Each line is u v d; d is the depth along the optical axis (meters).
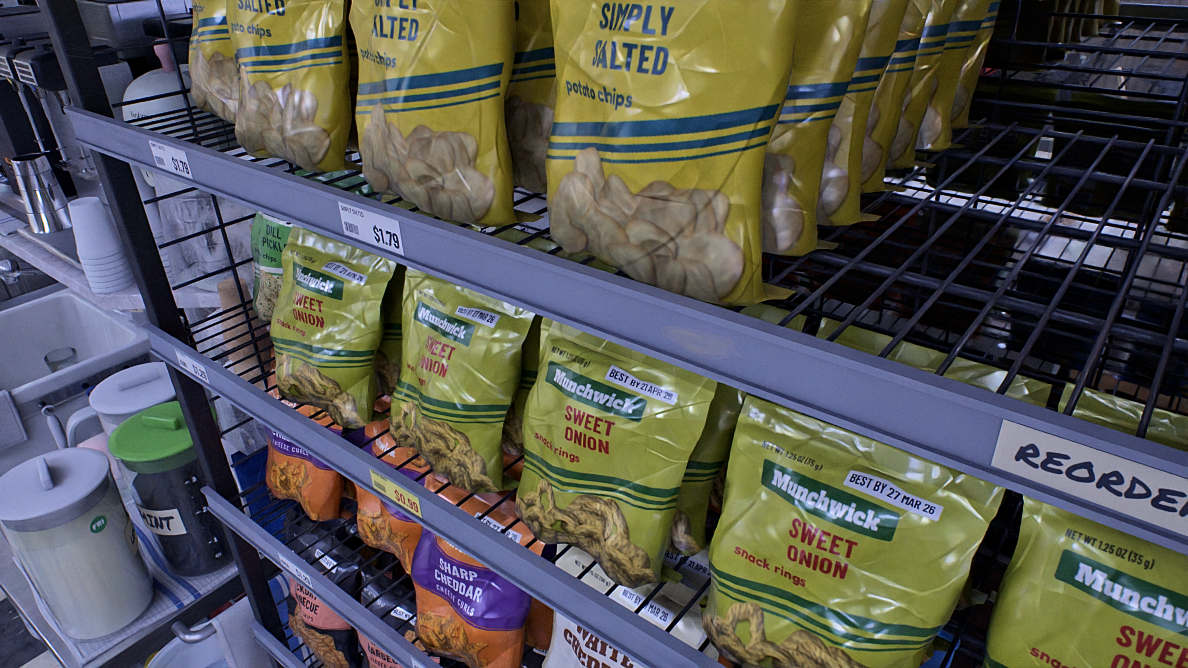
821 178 0.457
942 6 0.543
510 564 0.577
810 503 0.448
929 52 0.552
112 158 0.795
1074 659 0.393
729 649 0.489
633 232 0.410
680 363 0.384
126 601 1.185
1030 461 0.295
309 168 0.614
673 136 0.371
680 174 0.379
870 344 0.552
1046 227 0.482
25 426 1.908
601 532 0.558
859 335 0.556
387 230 0.501
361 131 0.546
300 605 1.049
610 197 0.407
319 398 0.740
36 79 1.606
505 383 0.615
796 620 0.462
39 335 2.297
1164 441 0.450
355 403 0.728
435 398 0.634
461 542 0.611
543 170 0.547
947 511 0.426
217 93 0.752
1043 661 0.405
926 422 0.317
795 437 0.475
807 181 0.449
